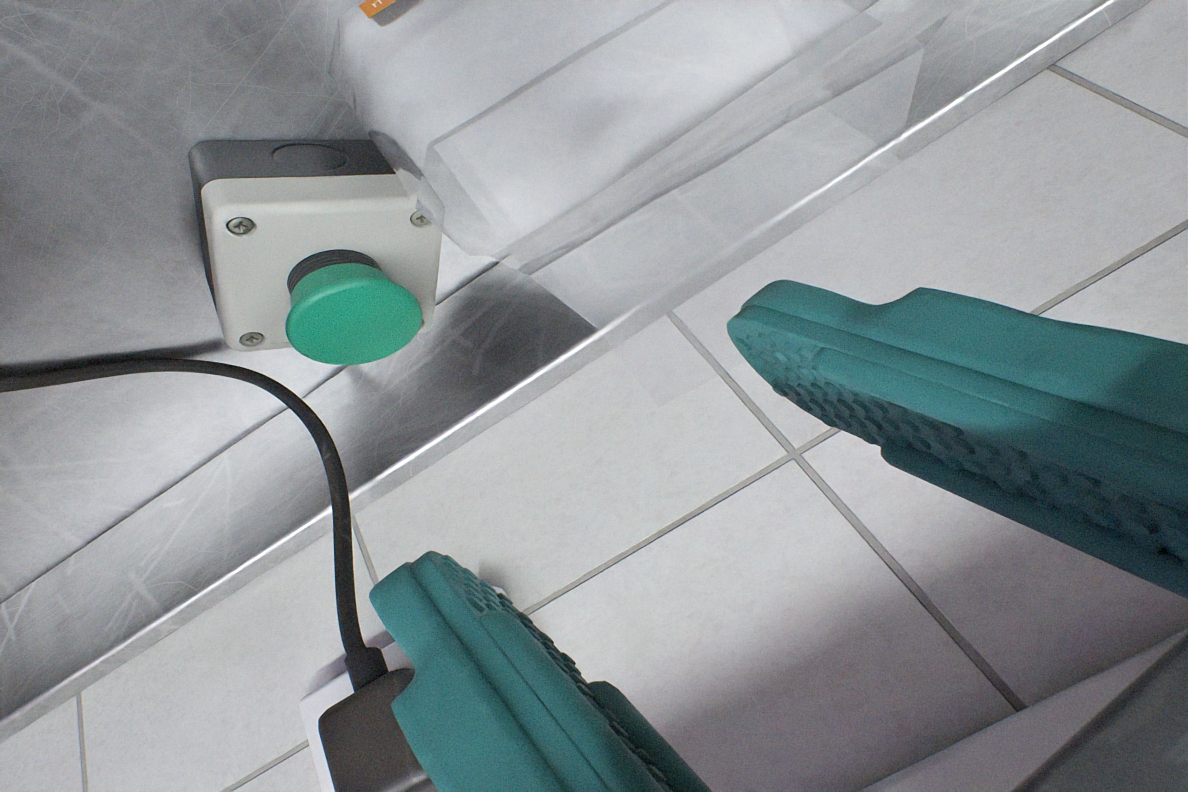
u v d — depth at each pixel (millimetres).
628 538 289
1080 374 89
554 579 296
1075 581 223
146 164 282
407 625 112
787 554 261
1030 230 273
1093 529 101
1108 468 82
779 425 282
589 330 321
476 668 99
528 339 334
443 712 97
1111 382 86
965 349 100
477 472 334
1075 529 102
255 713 331
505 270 359
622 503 297
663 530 285
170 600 362
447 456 345
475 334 349
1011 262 271
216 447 391
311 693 307
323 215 265
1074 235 265
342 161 286
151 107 269
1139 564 96
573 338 323
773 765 236
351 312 262
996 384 95
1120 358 88
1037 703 197
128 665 377
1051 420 88
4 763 385
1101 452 83
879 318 111
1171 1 287
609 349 327
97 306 315
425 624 110
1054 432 87
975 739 198
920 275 284
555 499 311
